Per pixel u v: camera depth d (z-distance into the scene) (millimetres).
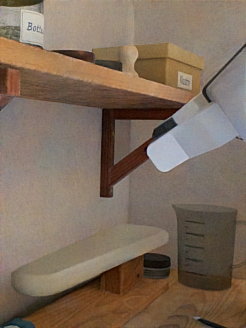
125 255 835
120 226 1033
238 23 1084
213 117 278
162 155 299
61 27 909
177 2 1151
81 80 520
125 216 1200
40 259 748
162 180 1171
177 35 1151
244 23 1078
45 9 860
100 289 921
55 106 900
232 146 1092
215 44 1109
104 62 756
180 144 294
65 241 949
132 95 697
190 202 1138
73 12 946
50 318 780
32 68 438
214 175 1111
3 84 431
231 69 293
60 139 920
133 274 945
